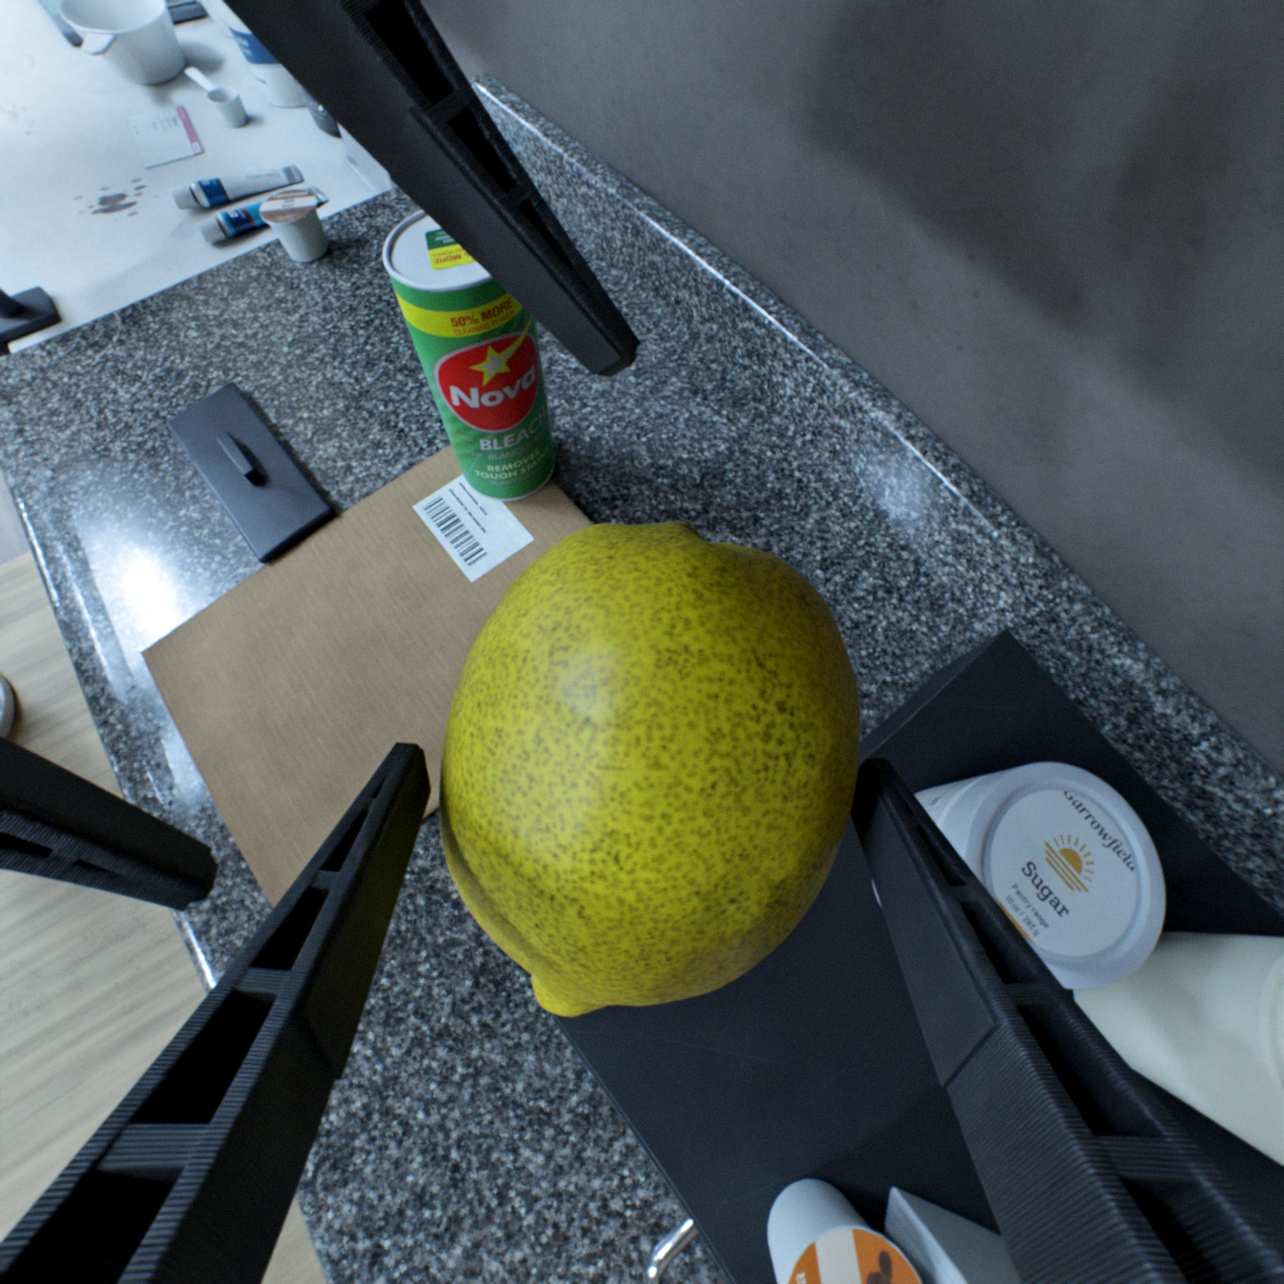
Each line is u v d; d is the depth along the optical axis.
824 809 0.085
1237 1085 0.174
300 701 0.361
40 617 0.535
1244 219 0.197
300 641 0.375
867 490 0.423
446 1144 0.279
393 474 0.428
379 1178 0.273
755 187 0.366
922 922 0.077
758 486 0.432
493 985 0.310
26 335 0.609
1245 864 0.317
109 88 0.788
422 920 0.321
